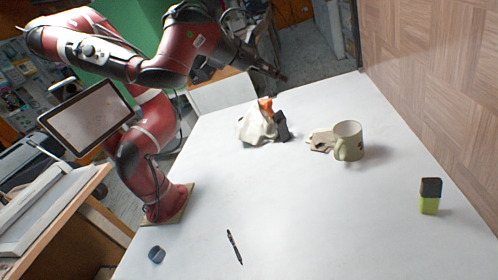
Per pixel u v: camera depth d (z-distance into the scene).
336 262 0.565
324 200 0.720
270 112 1.081
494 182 0.452
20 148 2.408
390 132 0.841
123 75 0.514
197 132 1.479
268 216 0.753
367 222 0.613
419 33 0.603
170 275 0.714
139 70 0.498
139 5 1.731
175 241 0.819
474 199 0.533
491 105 0.413
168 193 0.917
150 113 0.818
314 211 0.703
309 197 0.751
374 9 0.888
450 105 0.543
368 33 1.038
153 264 0.773
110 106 0.766
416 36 0.623
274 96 1.440
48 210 0.955
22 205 1.005
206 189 0.986
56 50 0.543
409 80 0.733
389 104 0.970
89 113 0.709
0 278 0.771
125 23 1.828
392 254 0.532
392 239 0.557
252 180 0.921
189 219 0.881
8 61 2.621
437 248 0.507
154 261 0.760
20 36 2.909
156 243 0.845
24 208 1.025
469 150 0.510
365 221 0.618
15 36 2.878
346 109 1.060
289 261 0.611
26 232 0.873
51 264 1.283
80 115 0.688
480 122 0.454
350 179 0.745
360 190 0.699
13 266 0.815
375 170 0.735
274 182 0.866
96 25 0.657
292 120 1.162
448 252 0.493
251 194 0.862
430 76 0.601
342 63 3.343
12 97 2.608
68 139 0.659
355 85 1.199
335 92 1.220
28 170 2.071
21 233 0.883
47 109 2.875
